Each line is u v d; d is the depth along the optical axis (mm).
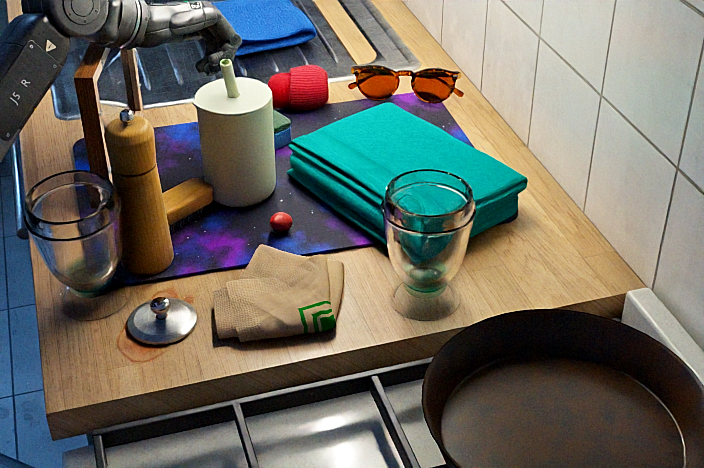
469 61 1440
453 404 938
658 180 1021
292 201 1203
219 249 1129
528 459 885
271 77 1377
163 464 944
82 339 1019
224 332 1008
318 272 1052
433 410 905
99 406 951
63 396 955
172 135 1325
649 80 1005
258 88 1156
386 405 944
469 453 891
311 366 1001
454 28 1473
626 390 951
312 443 964
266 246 1107
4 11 3035
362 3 1661
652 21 982
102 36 1115
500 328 976
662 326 1010
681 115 962
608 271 1102
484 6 1357
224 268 1104
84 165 1268
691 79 937
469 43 1429
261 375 988
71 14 1070
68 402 949
